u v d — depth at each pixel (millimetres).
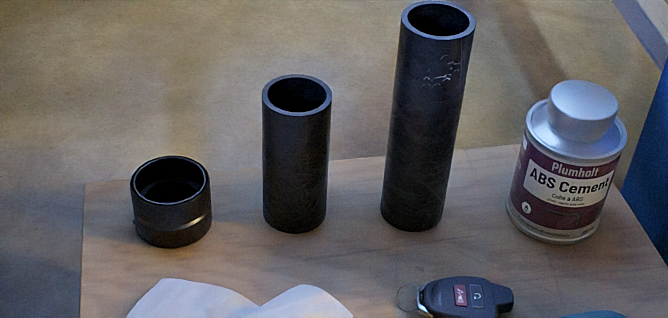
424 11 581
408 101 583
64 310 1109
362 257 633
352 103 1478
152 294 583
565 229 645
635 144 1437
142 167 631
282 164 605
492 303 588
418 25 587
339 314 543
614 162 616
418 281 618
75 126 1389
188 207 609
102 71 1507
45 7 1653
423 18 585
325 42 1617
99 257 618
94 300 589
